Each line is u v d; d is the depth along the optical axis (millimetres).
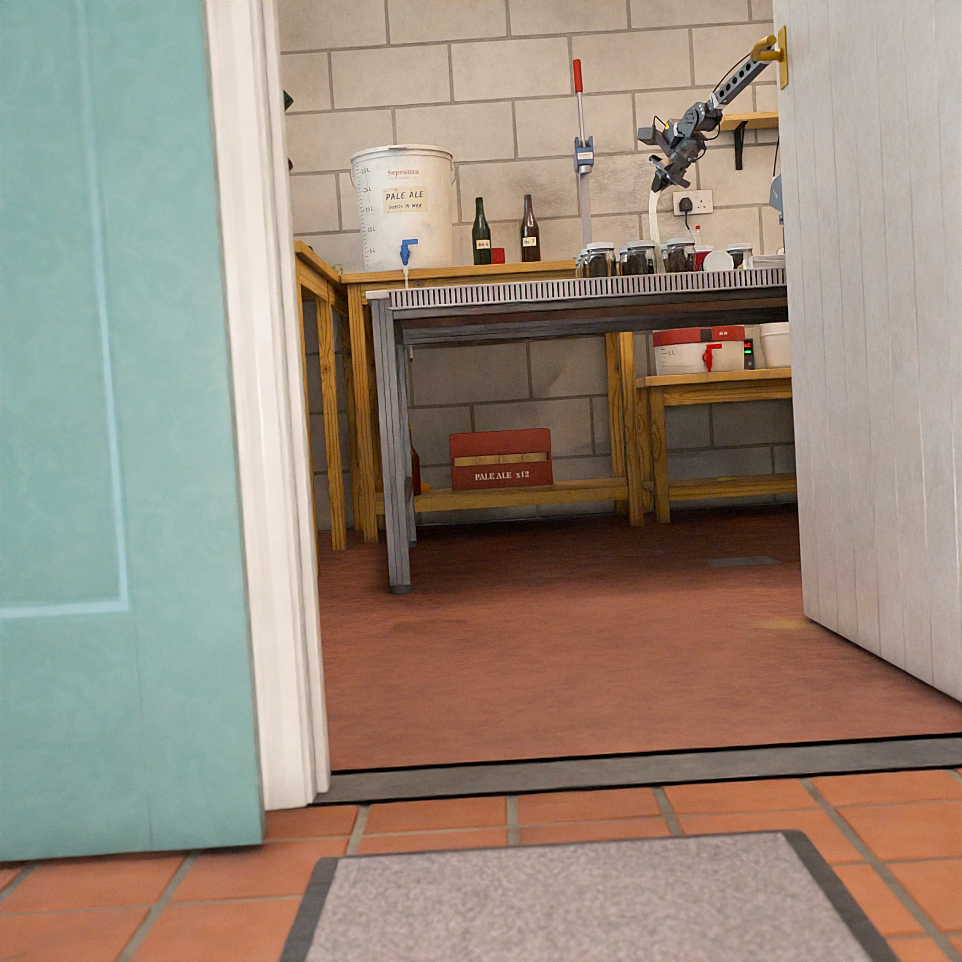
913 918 1002
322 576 3481
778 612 2449
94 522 1247
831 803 1295
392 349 3011
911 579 1780
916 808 1263
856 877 1094
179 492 1235
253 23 1366
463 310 3013
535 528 4496
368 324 4793
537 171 4835
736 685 1851
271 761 1392
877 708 1667
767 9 4801
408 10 4808
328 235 4852
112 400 1232
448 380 4877
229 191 1361
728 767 1446
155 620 1240
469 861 1176
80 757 1245
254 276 1366
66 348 1238
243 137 1359
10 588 1247
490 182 4838
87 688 1242
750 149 4828
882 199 1799
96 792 1247
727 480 4506
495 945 988
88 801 1247
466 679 2011
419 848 1238
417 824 1312
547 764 1505
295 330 1420
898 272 1755
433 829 1295
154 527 1236
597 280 2982
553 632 2385
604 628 2393
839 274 2011
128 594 1241
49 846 1248
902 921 998
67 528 1246
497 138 4830
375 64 4819
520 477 4439
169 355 1228
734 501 4894
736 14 4802
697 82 4815
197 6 1213
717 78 4814
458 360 4873
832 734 1554
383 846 1251
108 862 1254
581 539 4025
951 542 1629
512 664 2108
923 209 1651
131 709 1244
